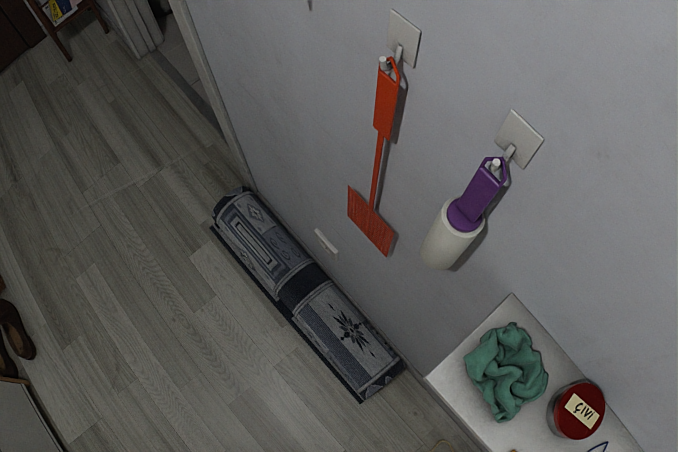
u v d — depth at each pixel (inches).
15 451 41.75
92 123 69.92
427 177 19.59
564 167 11.90
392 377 51.94
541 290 17.42
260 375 56.91
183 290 60.69
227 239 62.54
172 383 56.80
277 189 49.85
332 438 54.14
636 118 8.54
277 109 30.58
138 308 60.07
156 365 57.58
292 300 55.86
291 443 54.08
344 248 42.19
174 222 63.80
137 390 56.54
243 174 58.92
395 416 54.71
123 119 69.78
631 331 13.39
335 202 34.35
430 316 33.61
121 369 57.46
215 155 66.87
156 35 72.15
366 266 39.82
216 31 29.59
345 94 20.65
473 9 10.73
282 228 59.30
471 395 18.42
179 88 71.10
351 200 28.77
